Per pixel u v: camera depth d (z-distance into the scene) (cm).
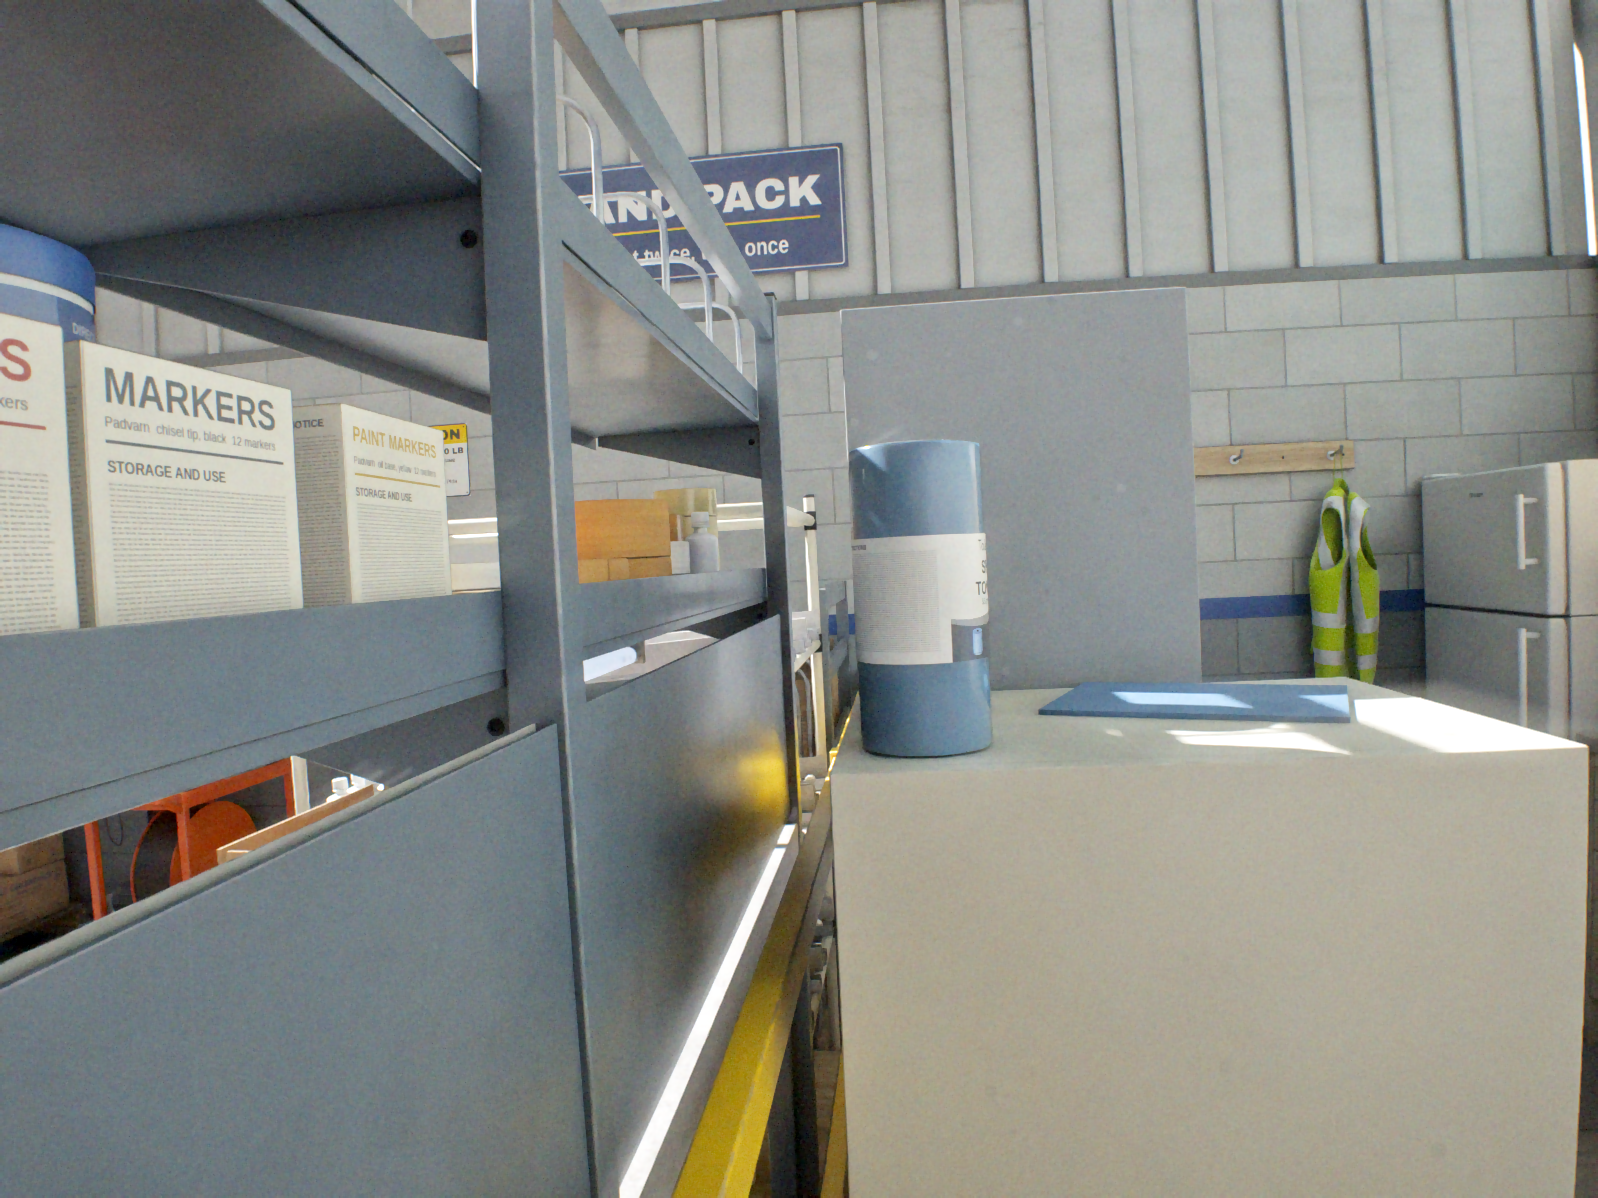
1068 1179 81.4
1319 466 337.7
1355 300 335.9
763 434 176.9
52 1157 23.4
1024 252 350.6
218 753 35.8
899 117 353.3
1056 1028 81.0
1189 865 79.3
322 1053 35.3
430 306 63.3
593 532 116.0
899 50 352.2
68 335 36.1
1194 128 342.2
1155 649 126.9
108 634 30.5
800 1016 180.8
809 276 359.4
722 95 360.0
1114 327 125.8
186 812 318.0
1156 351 125.3
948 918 81.6
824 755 255.7
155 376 35.1
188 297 77.6
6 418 28.1
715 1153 66.7
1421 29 331.8
